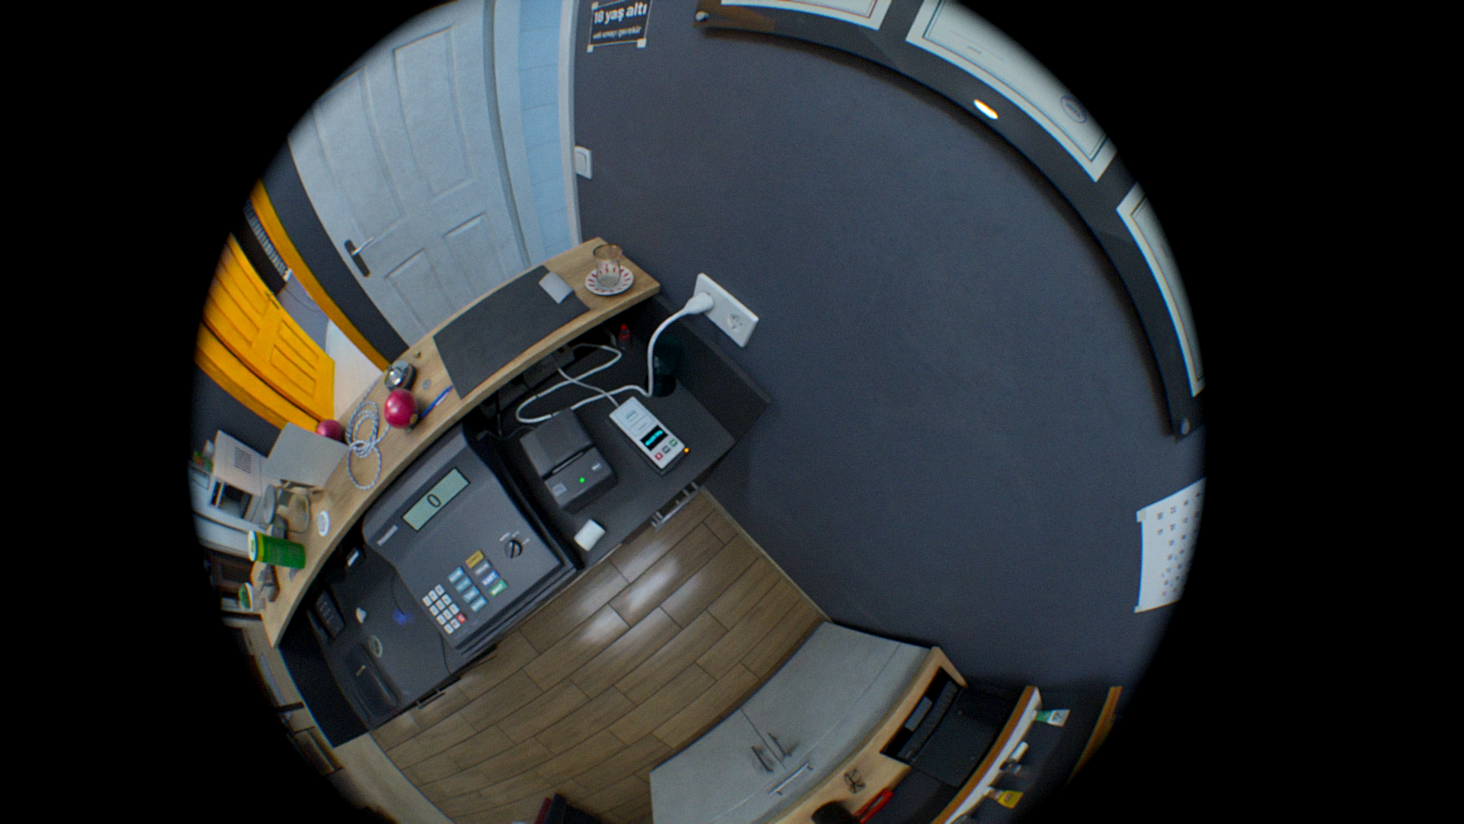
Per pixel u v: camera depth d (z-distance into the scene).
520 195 1.080
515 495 0.536
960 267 0.208
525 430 0.701
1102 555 0.130
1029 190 0.087
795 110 0.201
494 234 1.144
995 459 0.288
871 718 0.540
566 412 0.607
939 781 0.264
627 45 0.194
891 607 0.741
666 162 0.388
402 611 0.453
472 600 0.422
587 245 0.655
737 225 0.402
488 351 0.501
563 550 0.533
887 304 0.314
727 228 0.420
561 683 1.028
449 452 0.428
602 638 1.159
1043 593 0.252
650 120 0.328
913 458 0.421
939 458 0.376
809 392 0.534
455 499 0.449
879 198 0.227
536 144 0.955
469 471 0.456
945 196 0.168
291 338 0.678
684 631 1.233
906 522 0.512
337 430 0.337
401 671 0.376
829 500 0.693
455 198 0.802
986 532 0.348
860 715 0.582
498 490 0.486
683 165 0.374
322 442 0.276
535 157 1.026
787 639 1.277
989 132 0.076
